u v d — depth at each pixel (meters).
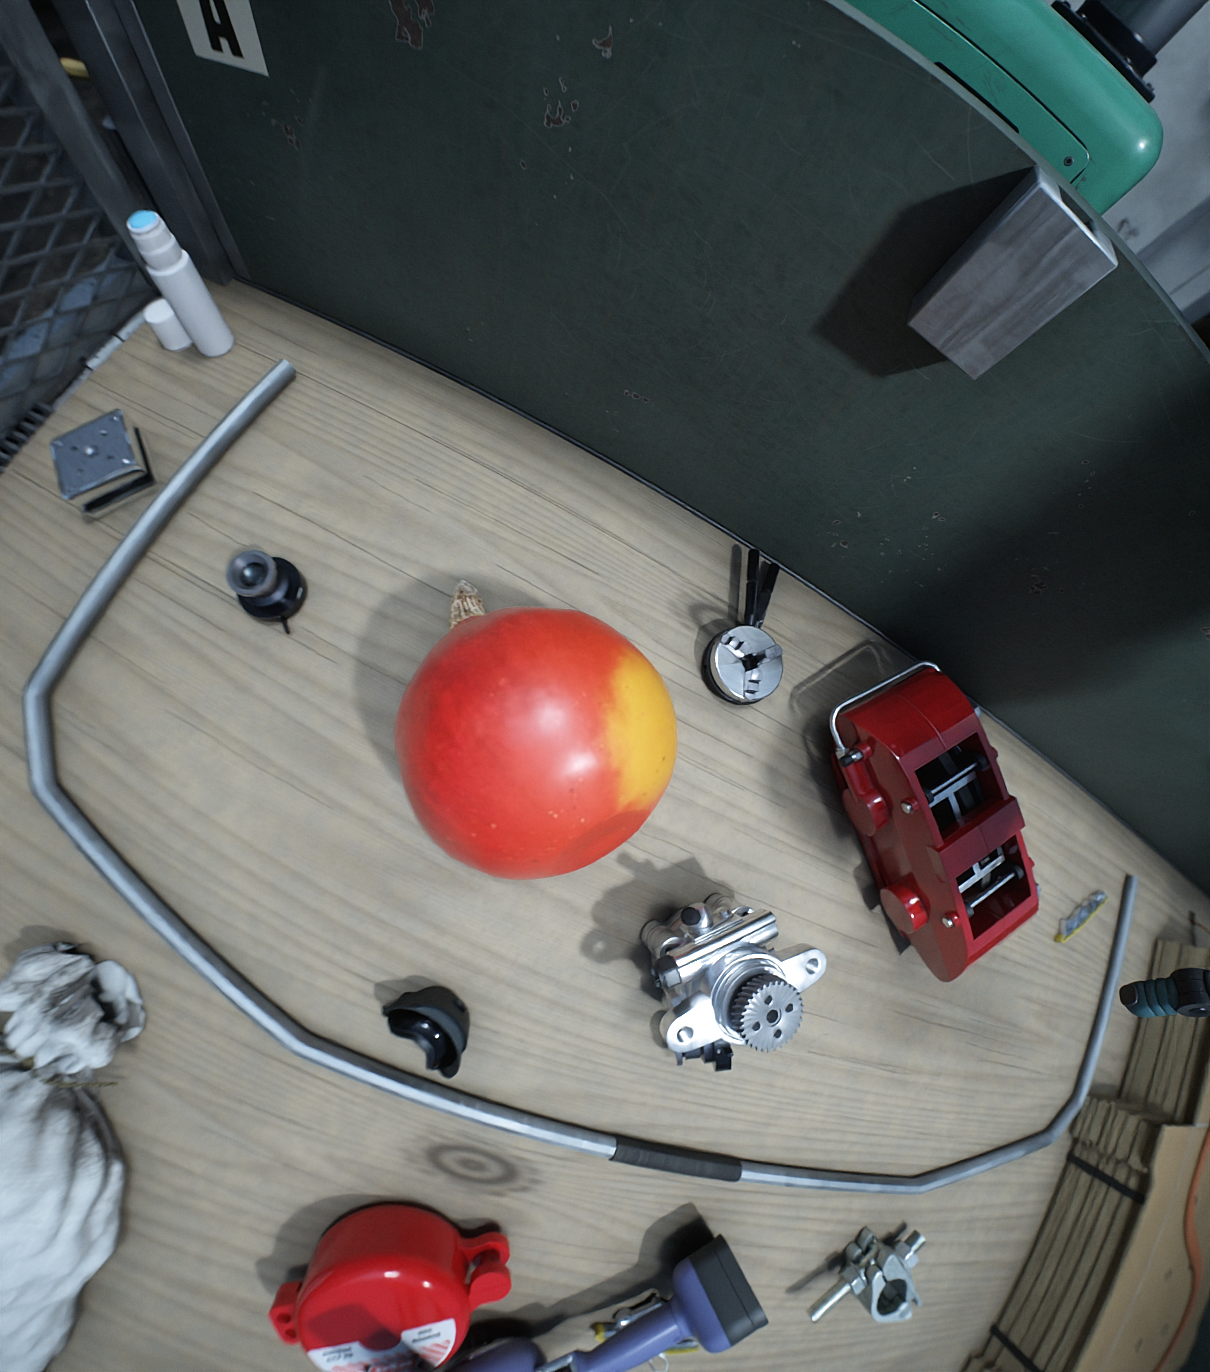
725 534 0.403
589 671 0.196
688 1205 0.298
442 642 0.219
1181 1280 0.321
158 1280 0.188
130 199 0.227
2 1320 0.114
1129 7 0.115
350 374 0.335
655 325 0.249
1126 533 0.216
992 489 0.243
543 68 0.141
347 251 0.266
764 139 0.143
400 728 0.208
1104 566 0.242
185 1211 0.207
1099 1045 0.433
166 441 0.287
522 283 0.253
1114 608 0.263
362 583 0.315
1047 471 0.214
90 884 0.233
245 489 0.300
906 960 0.386
